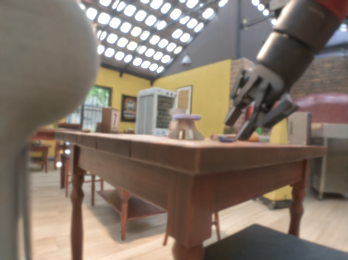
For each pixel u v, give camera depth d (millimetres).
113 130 712
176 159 239
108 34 4523
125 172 441
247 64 4076
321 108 3270
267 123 311
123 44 4929
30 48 142
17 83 138
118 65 5493
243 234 626
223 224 1772
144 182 386
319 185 2544
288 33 271
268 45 296
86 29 173
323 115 3248
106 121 689
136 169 409
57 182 2790
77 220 711
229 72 4247
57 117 173
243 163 278
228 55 4315
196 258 292
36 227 1441
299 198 666
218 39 4531
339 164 2464
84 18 173
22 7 135
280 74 297
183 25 4852
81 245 719
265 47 302
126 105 5834
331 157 2498
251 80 337
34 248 1167
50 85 154
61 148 3690
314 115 3348
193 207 280
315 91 5337
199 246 298
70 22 160
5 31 130
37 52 146
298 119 676
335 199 2592
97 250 1245
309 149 508
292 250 525
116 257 1191
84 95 187
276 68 287
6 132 137
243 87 353
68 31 159
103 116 690
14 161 152
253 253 515
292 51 272
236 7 4181
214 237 1526
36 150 3205
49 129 1918
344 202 2444
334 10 235
